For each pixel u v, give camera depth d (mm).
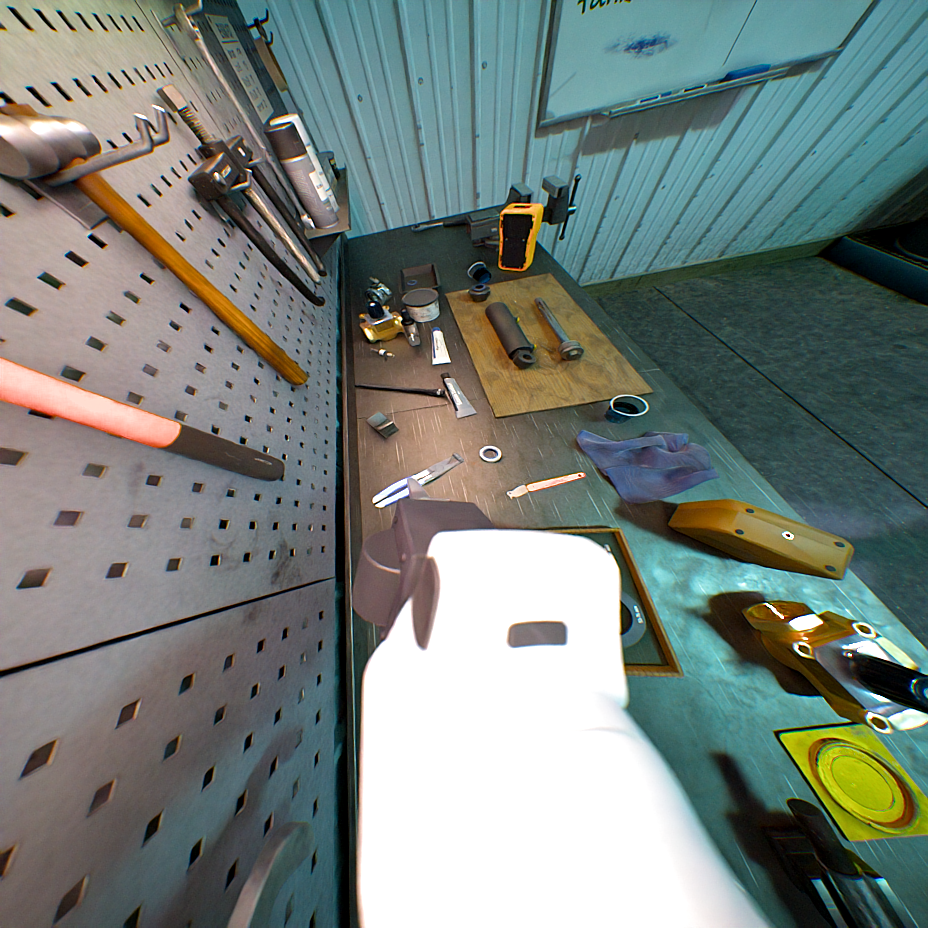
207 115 433
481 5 894
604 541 476
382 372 804
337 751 381
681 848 58
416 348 838
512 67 1021
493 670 84
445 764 69
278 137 551
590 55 1000
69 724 143
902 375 1403
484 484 574
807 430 1331
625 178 1398
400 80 1019
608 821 59
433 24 916
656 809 63
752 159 1384
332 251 973
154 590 194
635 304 1984
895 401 1339
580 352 680
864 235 1806
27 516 149
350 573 469
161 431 199
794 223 1732
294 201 587
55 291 187
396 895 58
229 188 361
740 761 336
